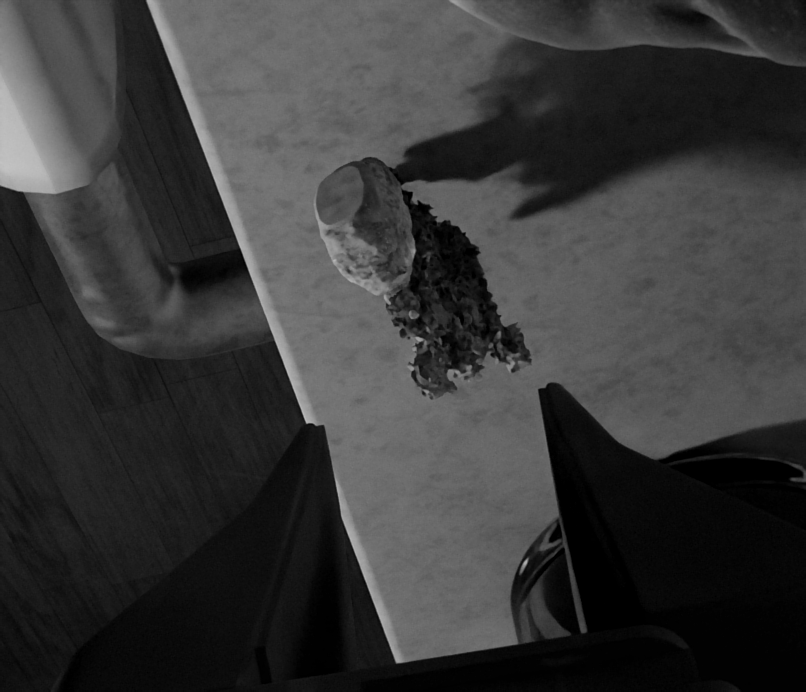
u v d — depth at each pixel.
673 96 0.370
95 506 1.942
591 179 0.385
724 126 0.377
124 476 1.911
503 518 0.467
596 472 0.229
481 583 0.487
